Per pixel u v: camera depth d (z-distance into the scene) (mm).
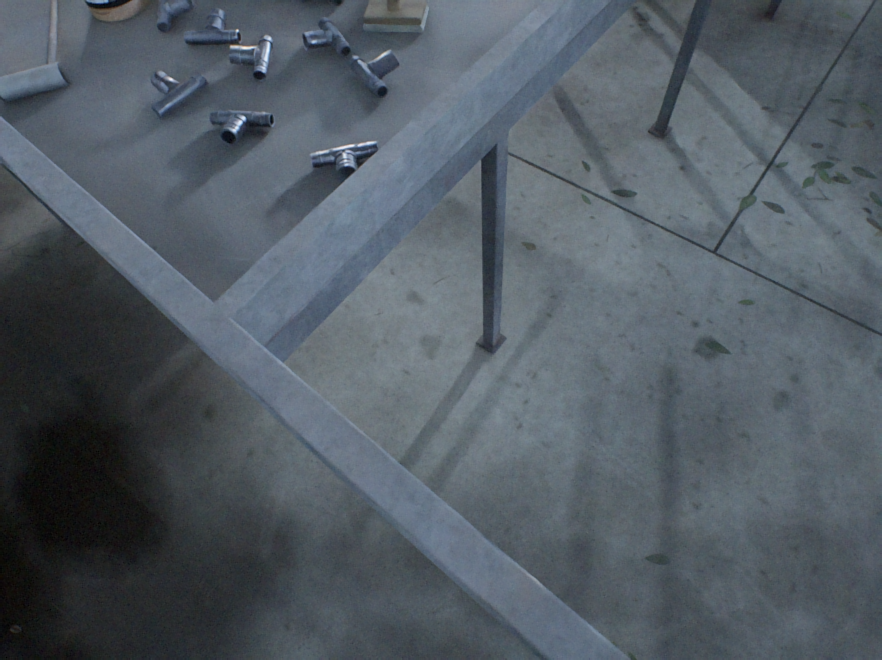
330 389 1314
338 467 433
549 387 1286
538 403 1268
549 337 1349
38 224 1629
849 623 1019
